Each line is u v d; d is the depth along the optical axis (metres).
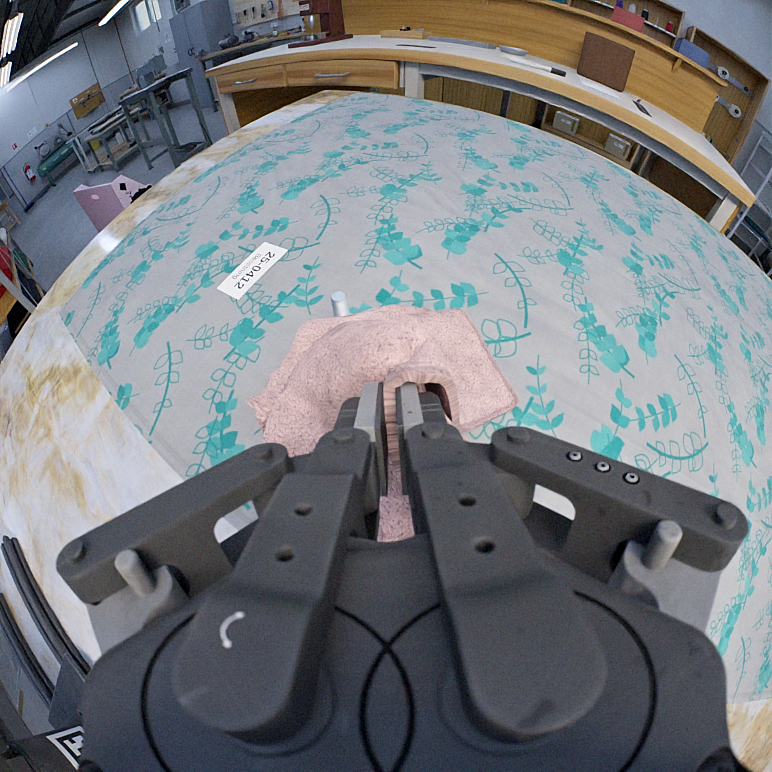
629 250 0.291
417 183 0.327
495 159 0.366
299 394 0.165
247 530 0.071
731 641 0.104
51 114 2.079
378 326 0.129
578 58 0.610
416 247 0.276
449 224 0.292
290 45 0.690
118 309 0.256
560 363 0.224
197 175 0.376
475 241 0.281
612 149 1.936
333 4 0.599
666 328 0.243
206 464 0.192
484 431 0.203
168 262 0.282
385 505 0.163
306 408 0.165
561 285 0.259
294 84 0.711
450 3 0.612
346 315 0.198
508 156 0.374
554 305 0.249
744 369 0.224
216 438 0.200
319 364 0.147
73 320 0.255
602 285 0.262
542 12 0.508
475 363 0.211
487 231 0.289
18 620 0.098
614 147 1.907
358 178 0.334
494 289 0.255
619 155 1.940
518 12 0.549
